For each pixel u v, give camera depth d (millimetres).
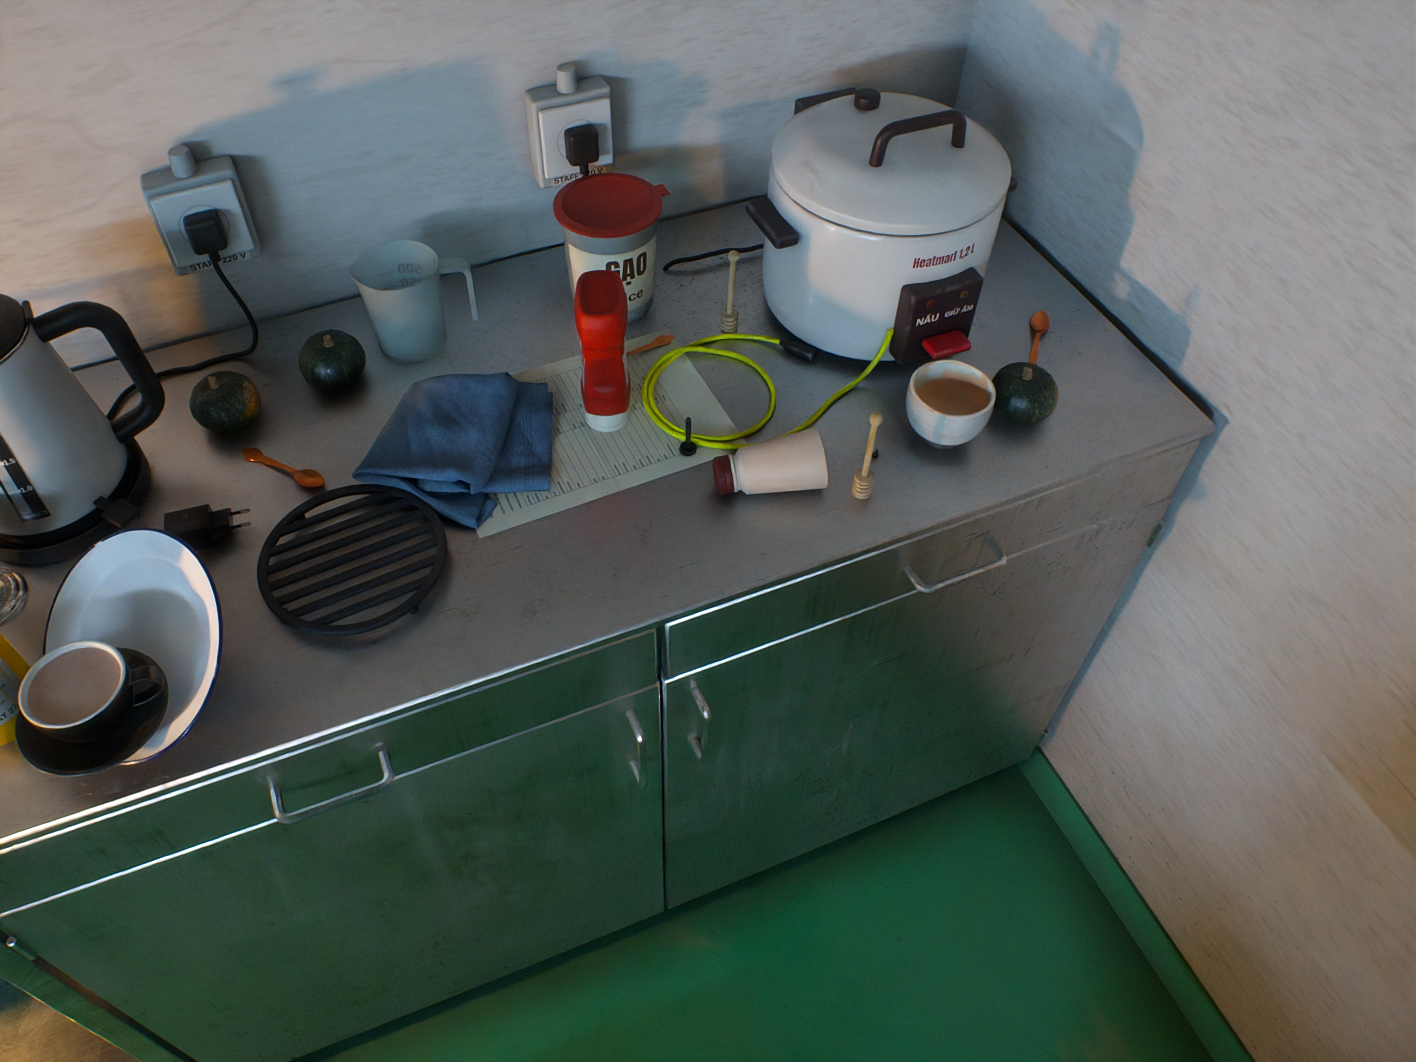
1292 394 1052
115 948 1028
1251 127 999
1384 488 982
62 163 1031
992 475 1086
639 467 1090
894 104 1123
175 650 915
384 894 1170
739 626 1042
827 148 1069
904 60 1344
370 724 914
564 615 974
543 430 1111
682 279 1289
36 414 927
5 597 974
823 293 1121
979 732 1548
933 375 1110
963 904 1667
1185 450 1149
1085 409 1148
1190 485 1231
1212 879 1408
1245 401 1113
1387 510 986
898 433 1123
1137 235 1188
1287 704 1185
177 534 999
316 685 926
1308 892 1238
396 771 989
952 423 1049
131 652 904
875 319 1122
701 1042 1536
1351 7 866
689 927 1645
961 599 1198
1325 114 921
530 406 1123
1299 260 995
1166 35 1059
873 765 1472
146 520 1045
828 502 1062
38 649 948
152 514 1050
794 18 1239
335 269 1244
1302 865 1235
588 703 1036
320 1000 1322
